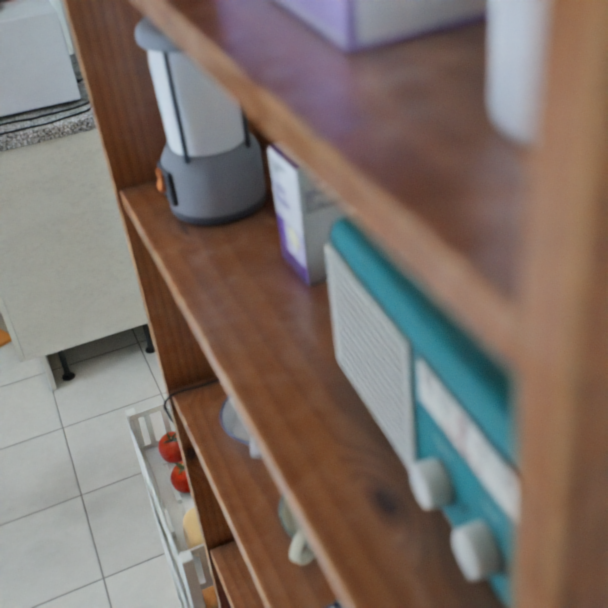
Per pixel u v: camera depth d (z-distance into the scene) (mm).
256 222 899
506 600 476
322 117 338
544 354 207
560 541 233
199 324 759
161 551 2387
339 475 594
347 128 327
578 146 171
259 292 790
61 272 2807
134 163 988
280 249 849
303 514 569
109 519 2504
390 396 559
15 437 2840
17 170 2591
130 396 2946
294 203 752
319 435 628
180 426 1205
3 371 3141
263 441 629
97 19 898
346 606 524
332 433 628
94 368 3096
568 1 162
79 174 2668
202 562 1518
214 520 1322
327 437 625
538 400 216
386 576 524
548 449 220
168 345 1130
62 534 2479
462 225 260
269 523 959
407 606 506
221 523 1331
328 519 564
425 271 265
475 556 459
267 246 856
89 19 895
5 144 2532
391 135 318
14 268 2740
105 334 2984
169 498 1734
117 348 3180
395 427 568
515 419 422
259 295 786
